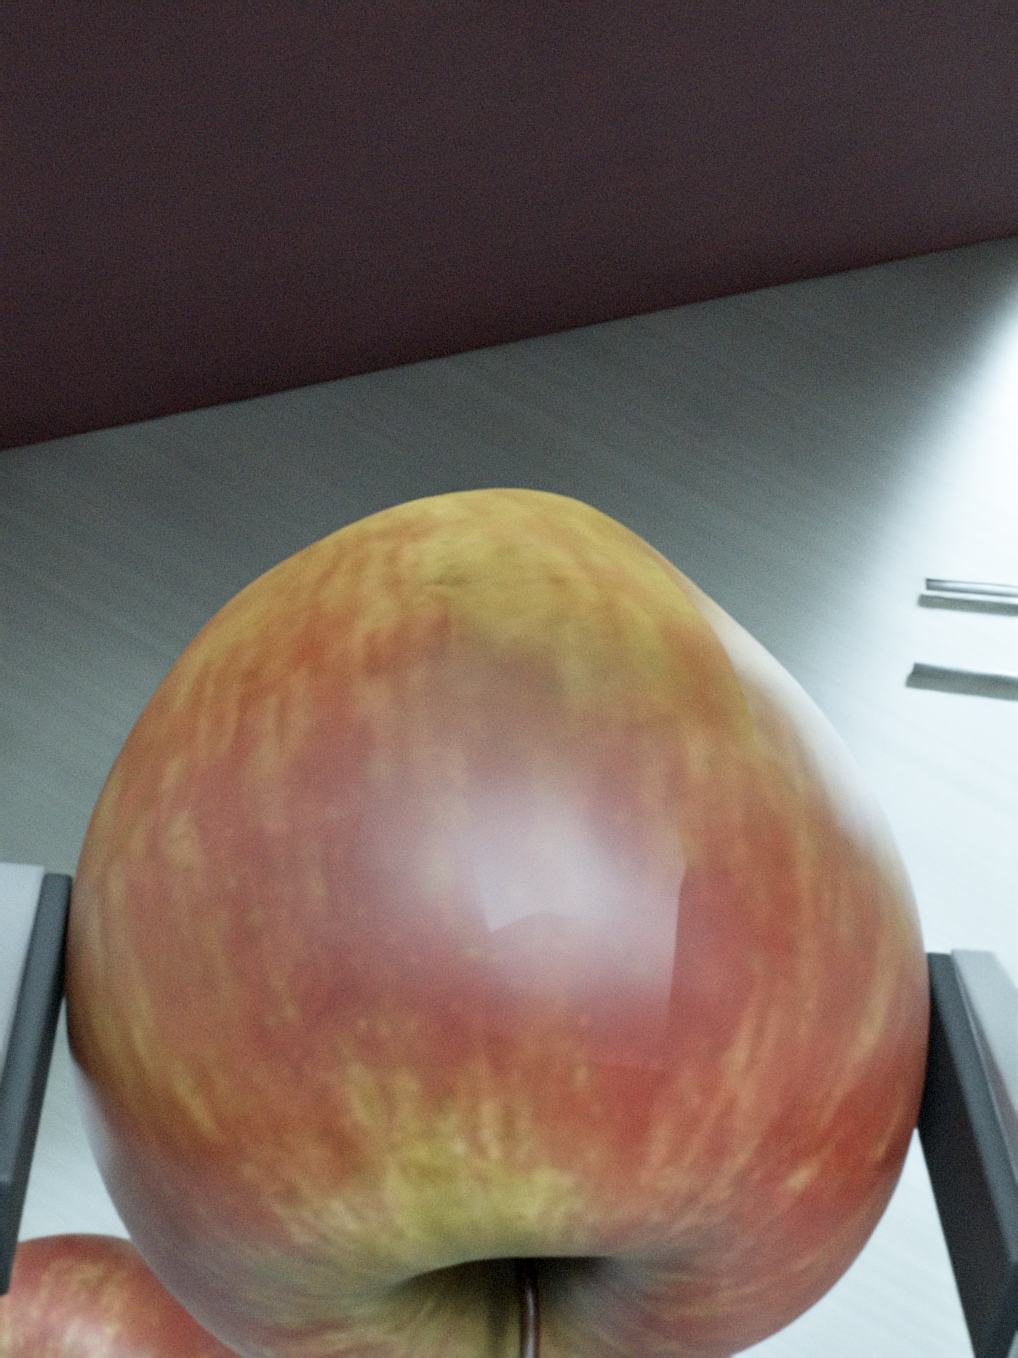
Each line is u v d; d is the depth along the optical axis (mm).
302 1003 158
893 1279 349
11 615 373
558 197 307
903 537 360
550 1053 156
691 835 160
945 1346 347
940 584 354
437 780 161
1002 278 363
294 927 159
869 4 264
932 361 362
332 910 159
